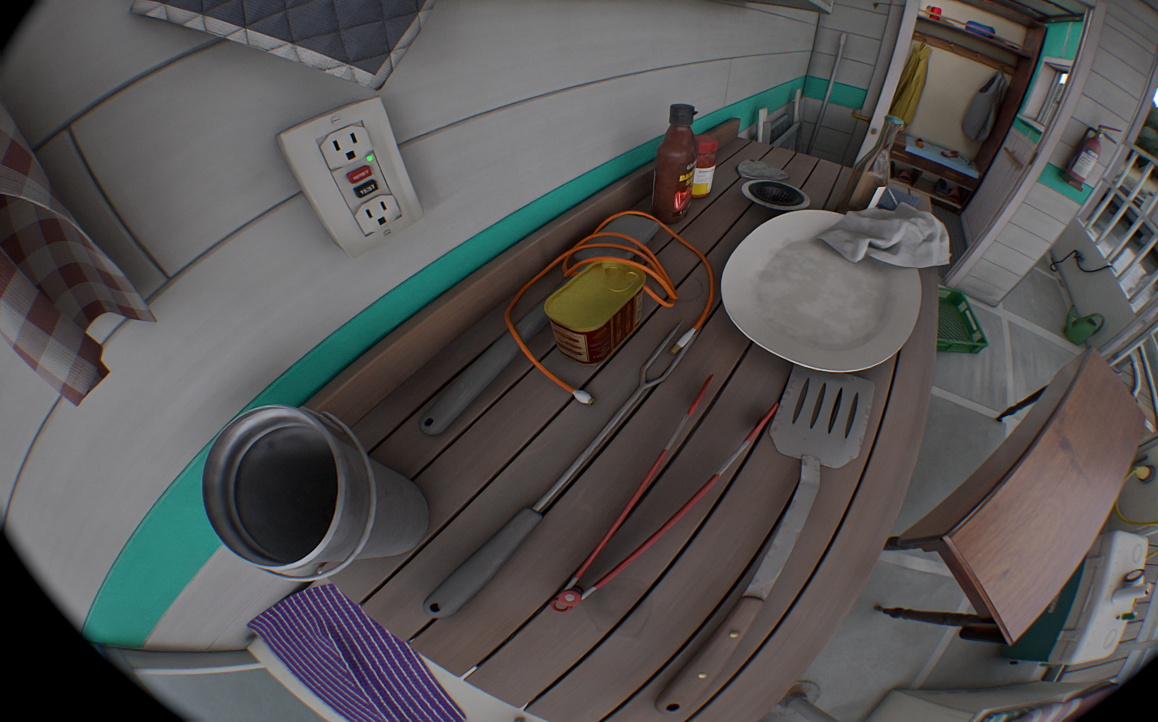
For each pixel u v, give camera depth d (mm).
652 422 335
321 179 189
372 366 307
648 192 622
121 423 101
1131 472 499
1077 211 981
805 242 538
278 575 103
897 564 738
